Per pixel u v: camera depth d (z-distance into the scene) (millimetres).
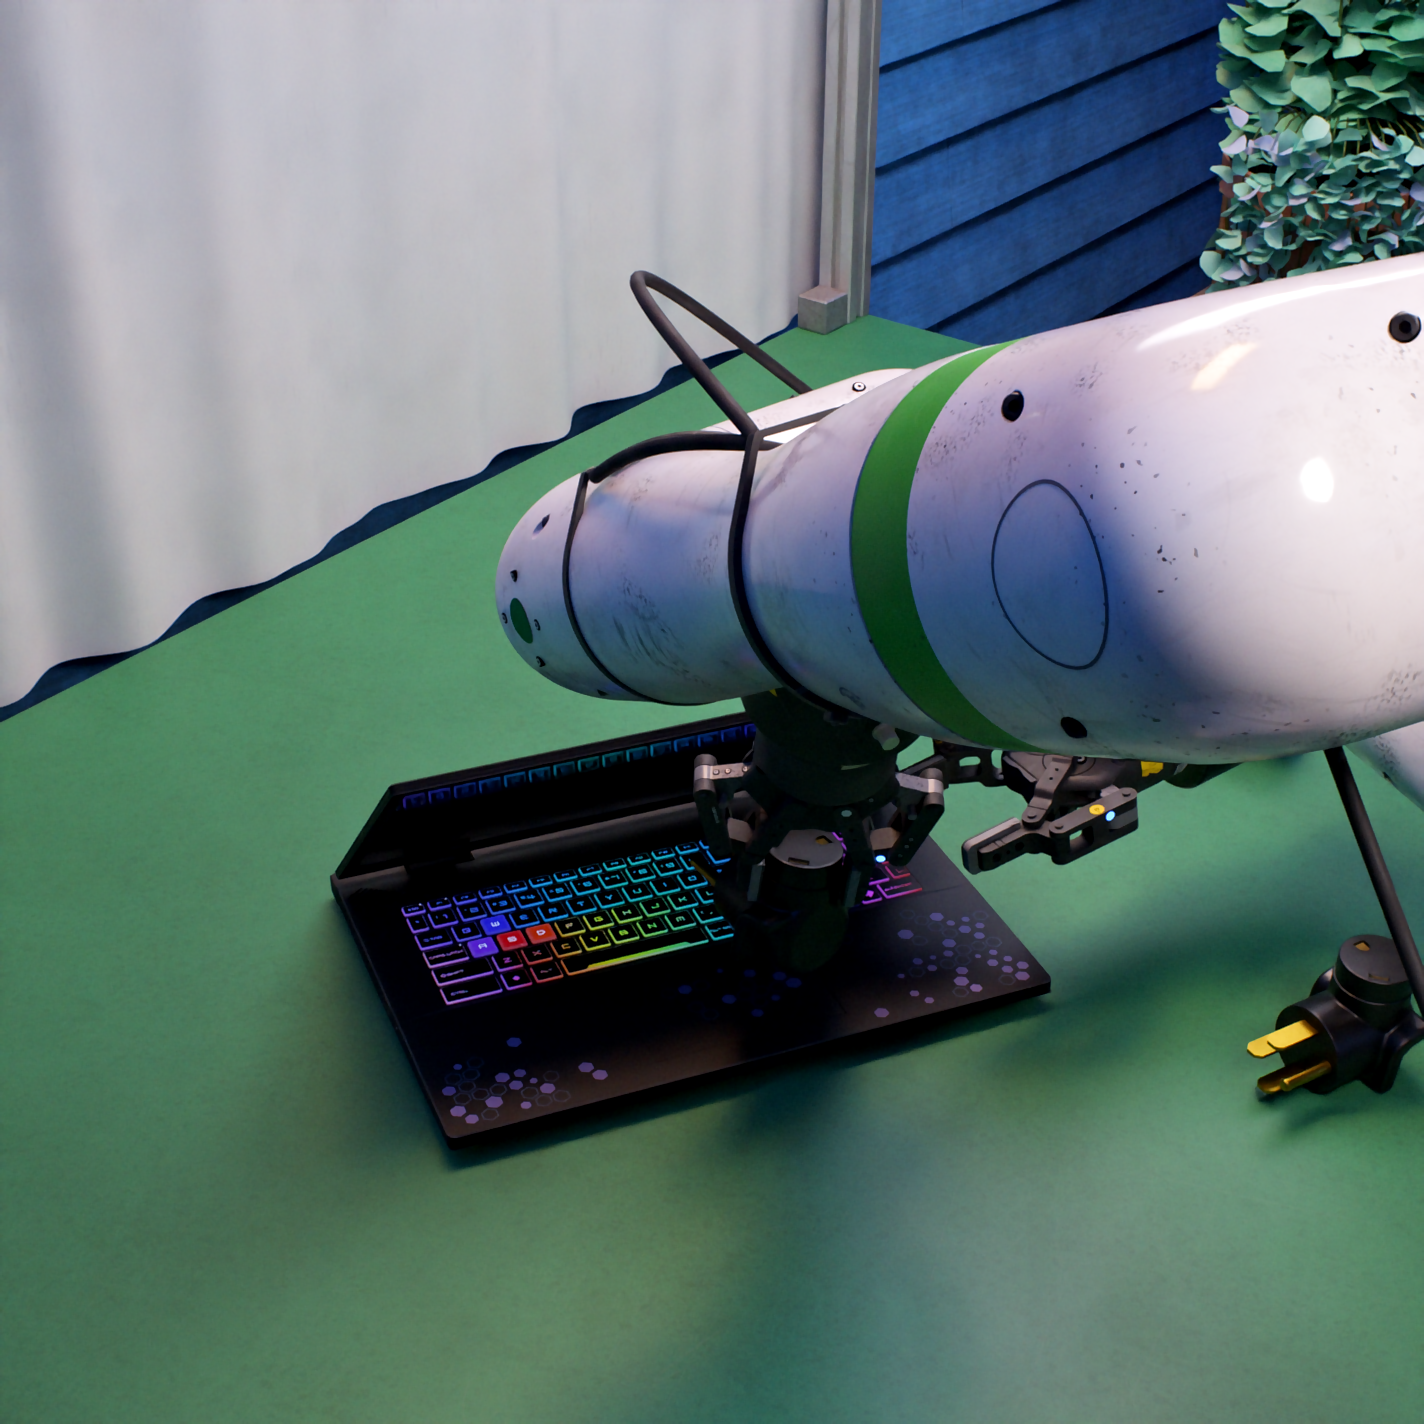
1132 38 2879
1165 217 3151
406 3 1756
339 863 1484
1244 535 515
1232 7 2364
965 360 645
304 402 1807
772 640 733
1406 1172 1232
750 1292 1154
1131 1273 1166
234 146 1656
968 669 610
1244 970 1389
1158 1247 1183
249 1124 1263
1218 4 3051
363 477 1918
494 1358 1115
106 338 1611
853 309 2323
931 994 1335
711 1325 1135
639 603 840
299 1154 1242
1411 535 525
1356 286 561
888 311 2613
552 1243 1184
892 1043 1327
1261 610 519
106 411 1630
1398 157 2236
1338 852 1500
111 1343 1120
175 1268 1166
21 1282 1156
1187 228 3212
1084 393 552
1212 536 517
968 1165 1237
